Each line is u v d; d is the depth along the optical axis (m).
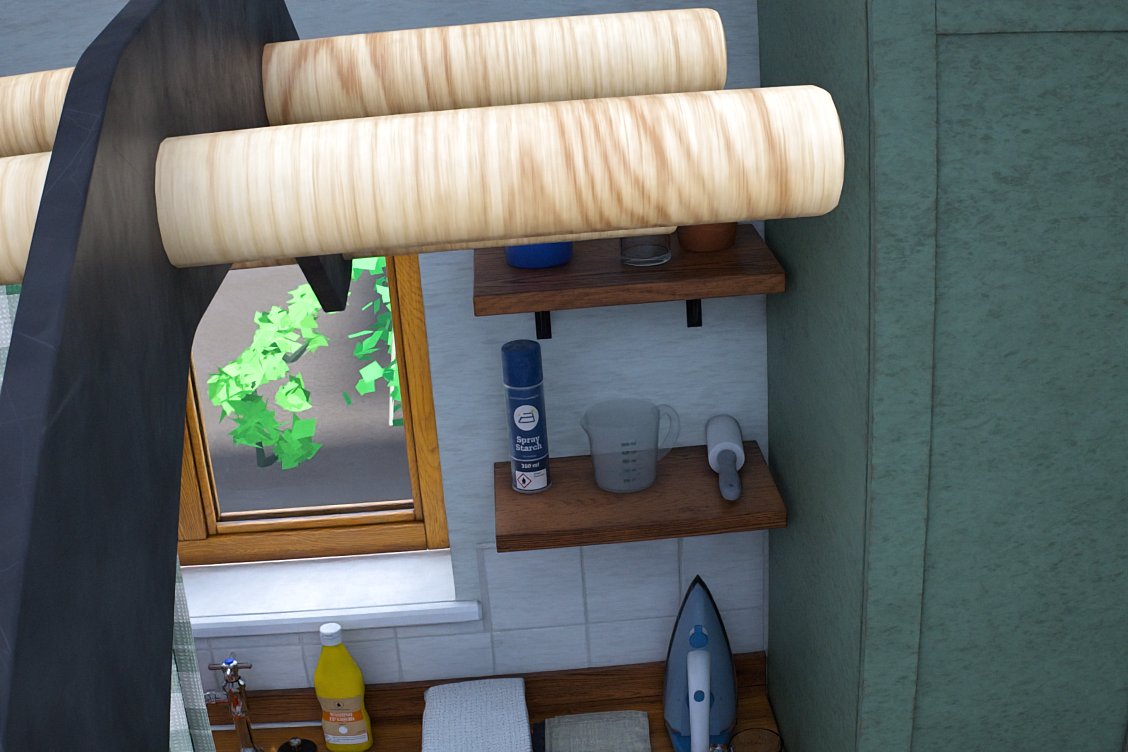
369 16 1.869
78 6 1.840
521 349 1.932
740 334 2.055
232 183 0.248
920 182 1.351
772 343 1.993
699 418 2.100
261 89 0.367
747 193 0.252
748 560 2.183
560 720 2.209
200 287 0.279
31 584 0.167
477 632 2.208
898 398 1.432
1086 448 1.474
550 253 1.847
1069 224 1.381
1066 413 1.457
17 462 0.175
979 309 1.410
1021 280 1.401
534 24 0.375
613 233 0.521
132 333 0.226
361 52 0.371
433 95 0.373
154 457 0.233
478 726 2.053
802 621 1.909
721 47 0.372
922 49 1.304
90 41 1.859
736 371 2.076
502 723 2.056
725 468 1.946
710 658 2.048
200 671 2.214
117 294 0.219
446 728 2.052
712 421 2.075
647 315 2.039
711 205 0.254
